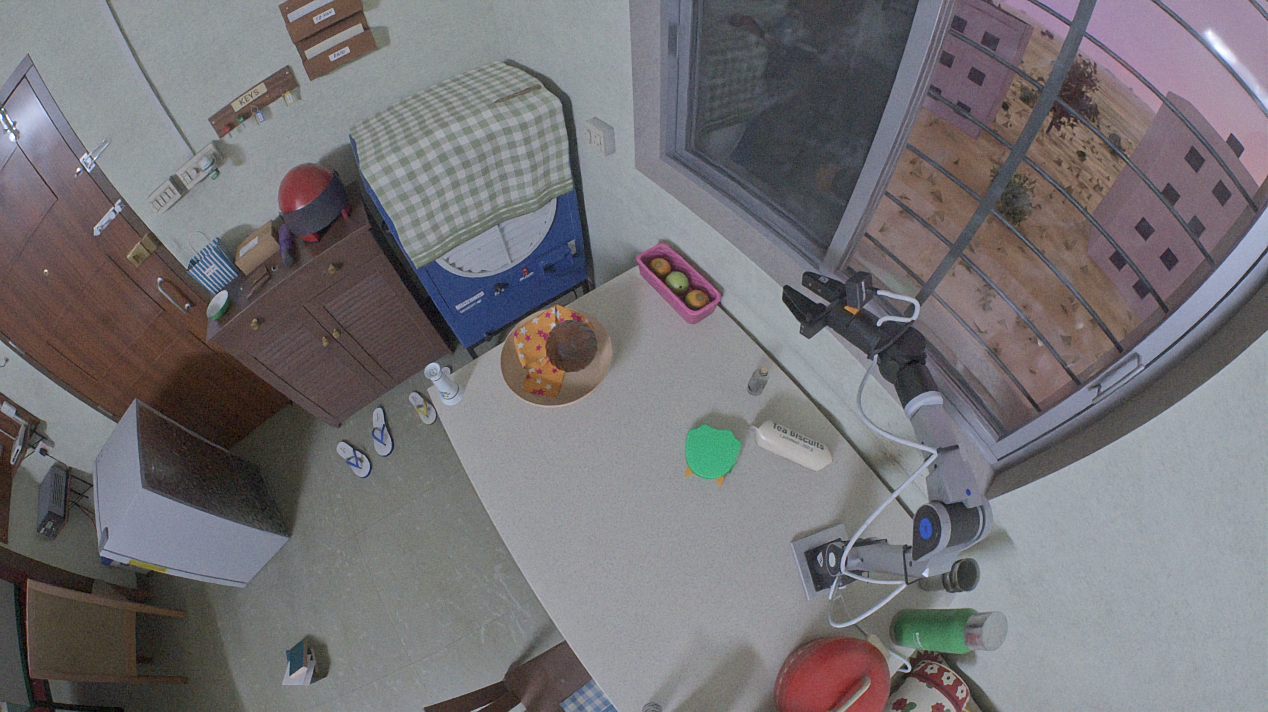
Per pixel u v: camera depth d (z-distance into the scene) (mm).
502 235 1367
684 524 799
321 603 1339
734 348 997
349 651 1240
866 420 473
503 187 1201
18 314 429
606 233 1491
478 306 1530
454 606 1361
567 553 783
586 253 1803
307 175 1003
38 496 643
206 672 1060
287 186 984
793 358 928
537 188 1264
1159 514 199
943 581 585
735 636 675
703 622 696
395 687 1176
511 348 978
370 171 931
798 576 722
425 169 994
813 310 589
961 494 358
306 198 1011
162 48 497
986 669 635
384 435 1725
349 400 1677
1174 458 178
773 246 896
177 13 459
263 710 1024
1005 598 543
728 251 931
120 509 695
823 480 817
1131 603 231
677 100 924
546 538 800
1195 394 143
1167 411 187
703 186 999
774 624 678
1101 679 262
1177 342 187
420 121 1026
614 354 1009
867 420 471
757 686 617
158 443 949
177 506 892
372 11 905
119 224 714
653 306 1074
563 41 954
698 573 747
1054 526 403
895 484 786
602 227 1492
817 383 891
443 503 1574
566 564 772
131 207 725
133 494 727
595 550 784
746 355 985
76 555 781
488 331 1665
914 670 729
